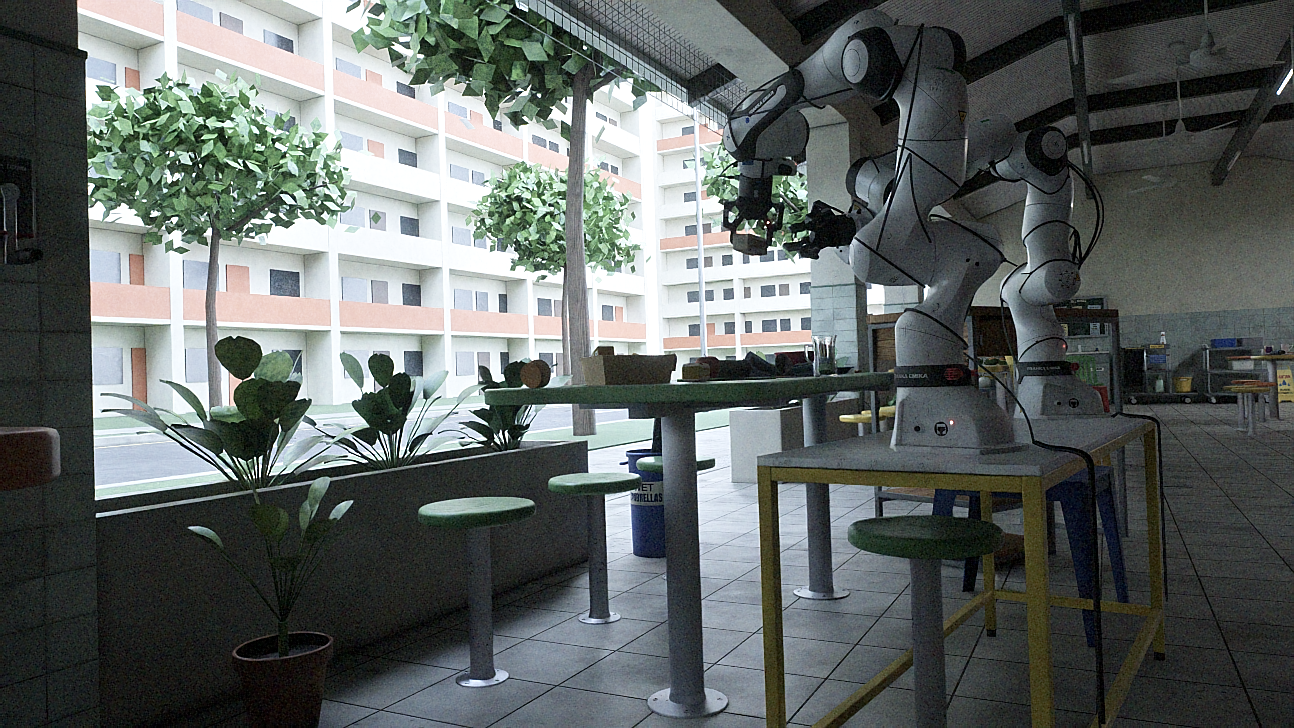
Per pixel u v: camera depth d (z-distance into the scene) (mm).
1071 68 8501
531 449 3398
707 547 3916
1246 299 14395
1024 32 8421
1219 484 5308
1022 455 1342
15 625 1769
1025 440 1596
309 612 2435
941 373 1462
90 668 1894
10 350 1780
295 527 2405
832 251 7955
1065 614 2701
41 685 1807
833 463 1388
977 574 3249
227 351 2335
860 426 5911
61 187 1879
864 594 3017
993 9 7697
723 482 6192
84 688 1882
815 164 8029
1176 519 4214
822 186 7998
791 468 1433
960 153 1432
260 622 2295
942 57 1468
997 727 1881
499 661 2431
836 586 3113
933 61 1454
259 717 1918
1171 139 9084
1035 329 2193
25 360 1804
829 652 2414
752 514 4773
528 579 3348
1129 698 2017
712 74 7036
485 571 2280
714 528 4385
